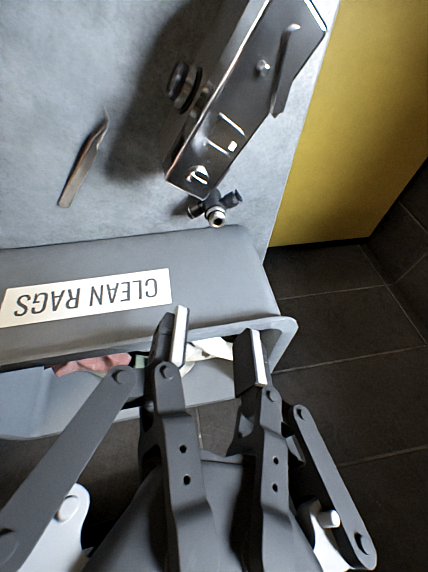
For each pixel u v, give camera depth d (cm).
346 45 41.2
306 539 9.9
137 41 18.2
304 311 70.6
